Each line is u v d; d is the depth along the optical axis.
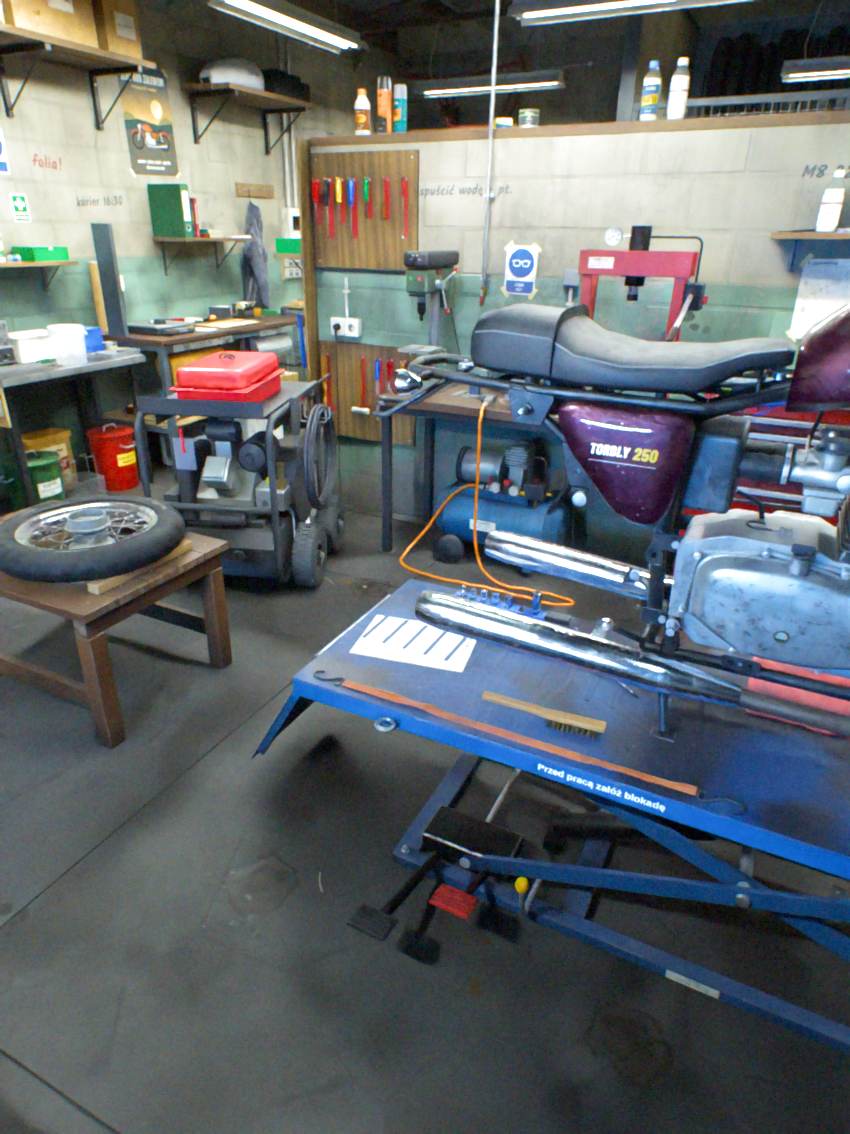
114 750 2.293
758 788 1.421
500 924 1.736
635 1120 1.362
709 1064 1.454
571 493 3.682
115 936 1.697
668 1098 1.397
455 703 1.661
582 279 3.277
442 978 1.610
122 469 4.469
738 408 1.289
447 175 3.374
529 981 1.607
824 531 1.404
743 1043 1.493
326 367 3.999
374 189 3.537
